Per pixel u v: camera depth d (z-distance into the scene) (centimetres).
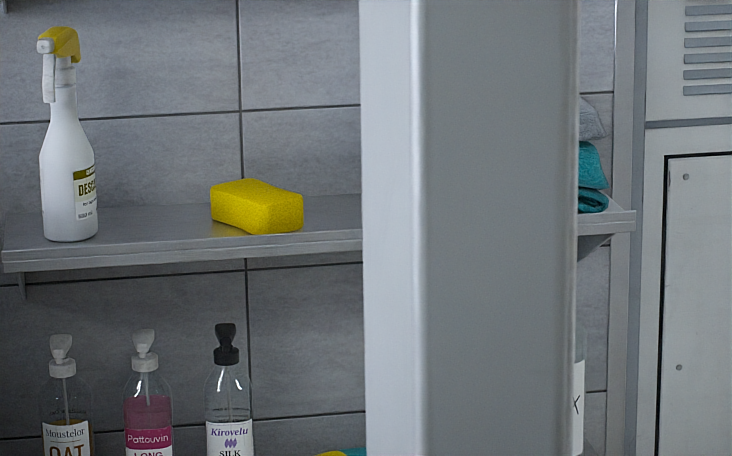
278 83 208.8
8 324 209.3
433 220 48.2
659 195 228.5
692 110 226.6
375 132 53.5
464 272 48.8
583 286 222.9
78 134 193.9
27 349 210.5
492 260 48.9
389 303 52.7
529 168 48.4
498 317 49.3
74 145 193.2
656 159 227.2
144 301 212.0
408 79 47.7
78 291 210.0
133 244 190.9
